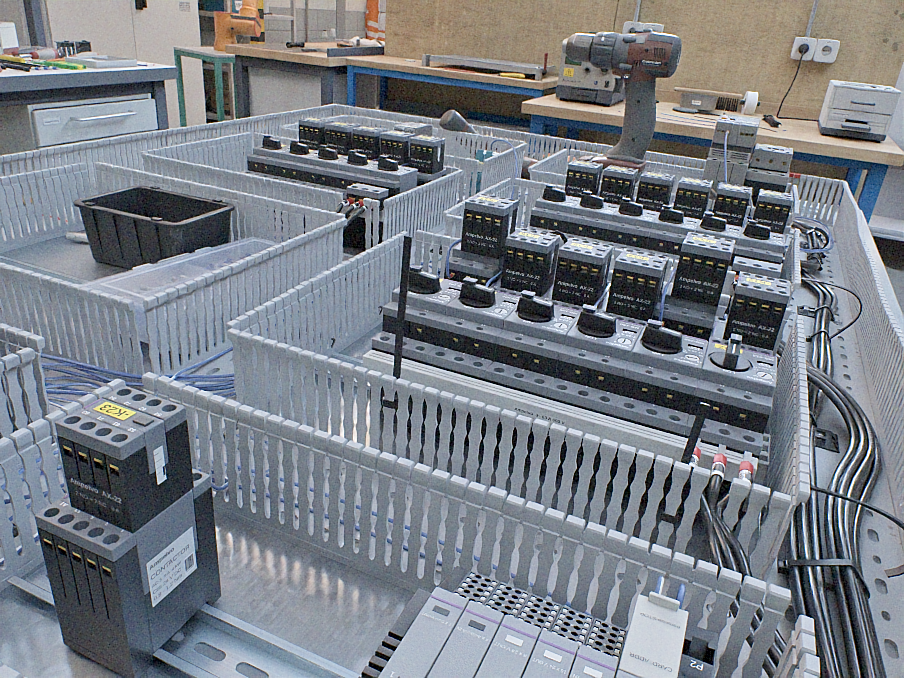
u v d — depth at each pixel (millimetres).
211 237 766
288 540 410
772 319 506
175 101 4950
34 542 373
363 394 450
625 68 1063
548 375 478
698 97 2843
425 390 423
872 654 341
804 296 860
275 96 3497
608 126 2655
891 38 2738
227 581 379
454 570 330
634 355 461
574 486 480
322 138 1003
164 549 314
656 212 797
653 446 434
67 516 302
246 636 342
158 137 1072
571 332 478
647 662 257
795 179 1182
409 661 249
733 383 441
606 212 779
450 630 263
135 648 313
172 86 4893
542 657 256
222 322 598
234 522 421
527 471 491
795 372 500
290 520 402
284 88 3459
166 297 523
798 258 734
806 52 2814
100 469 286
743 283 513
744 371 448
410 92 3625
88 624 316
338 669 327
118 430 285
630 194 859
